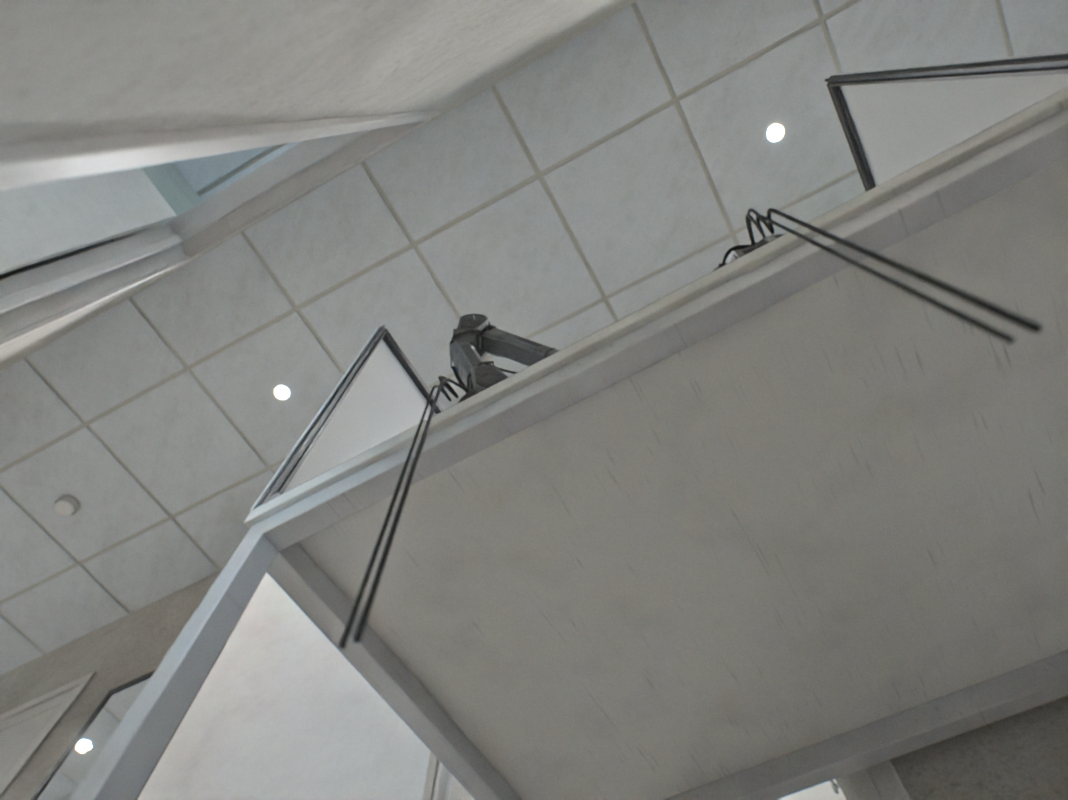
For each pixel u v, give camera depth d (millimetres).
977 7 2163
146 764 538
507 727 980
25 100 309
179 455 2775
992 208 693
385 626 903
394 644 915
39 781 2184
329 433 1130
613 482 818
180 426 2723
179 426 2723
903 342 750
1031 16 2174
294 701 1693
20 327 1371
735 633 914
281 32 422
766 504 833
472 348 1090
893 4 2157
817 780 973
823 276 679
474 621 901
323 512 784
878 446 802
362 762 1442
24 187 1464
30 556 2965
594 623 905
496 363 2628
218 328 2562
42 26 254
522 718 973
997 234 704
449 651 921
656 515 837
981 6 2162
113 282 1681
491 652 923
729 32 2183
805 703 967
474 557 860
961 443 802
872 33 2189
